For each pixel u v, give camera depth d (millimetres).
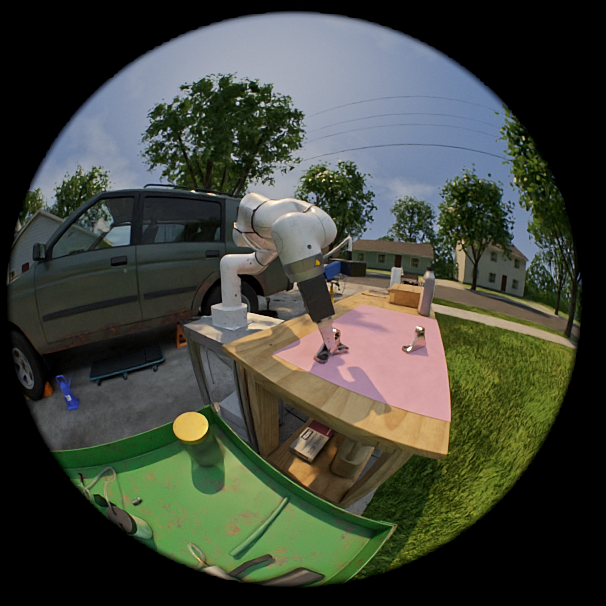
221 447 285
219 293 1680
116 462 114
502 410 480
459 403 806
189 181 7317
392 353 383
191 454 243
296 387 281
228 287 633
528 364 705
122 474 97
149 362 1217
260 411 472
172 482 153
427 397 220
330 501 344
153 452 204
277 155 5322
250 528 102
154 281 1135
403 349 387
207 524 87
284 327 542
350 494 287
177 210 1959
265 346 420
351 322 596
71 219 437
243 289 1904
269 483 213
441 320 2733
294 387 280
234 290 644
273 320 767
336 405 237
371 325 569
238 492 181
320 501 146
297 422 951
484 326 2218
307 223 278
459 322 2663
